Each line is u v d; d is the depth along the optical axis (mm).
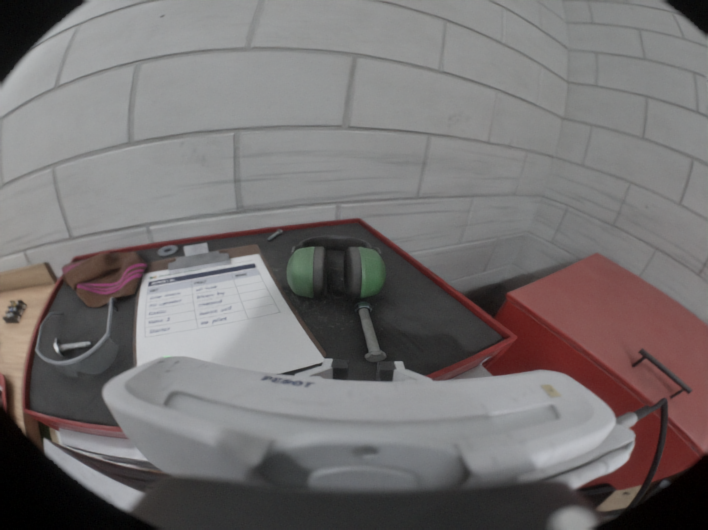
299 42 335
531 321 439
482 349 299
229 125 395
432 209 737
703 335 286
